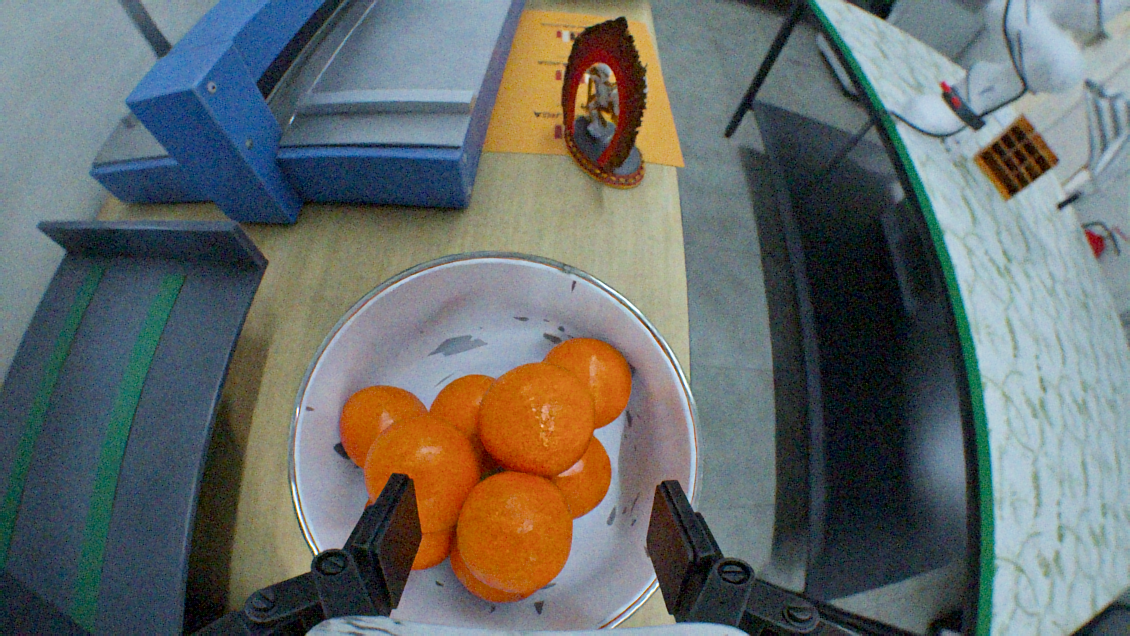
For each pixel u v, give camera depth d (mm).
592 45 274
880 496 885
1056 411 428
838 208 1263
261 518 226
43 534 113
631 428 275
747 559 1013
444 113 278
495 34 325
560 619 180
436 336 285
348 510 209
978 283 508
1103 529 334
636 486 258
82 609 102
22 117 174
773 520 1062
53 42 180
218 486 228
